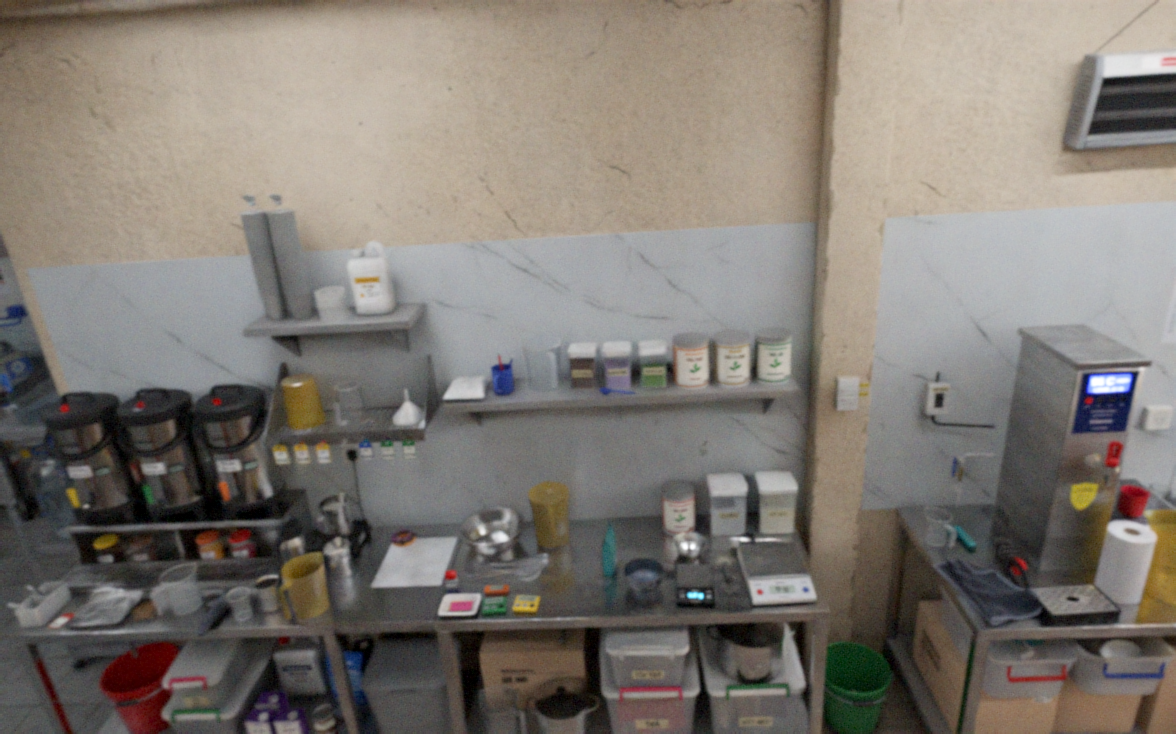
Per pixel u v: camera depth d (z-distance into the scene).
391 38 2.360
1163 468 2.842
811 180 2.485
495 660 2.810
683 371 2.563
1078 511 2.416
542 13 2.320
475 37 2.352
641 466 2.909
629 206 2.536
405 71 2.396
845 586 2.952
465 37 2.353
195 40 2.380
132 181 2.556
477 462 2.925
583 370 2.605
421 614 2.499
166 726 2.906
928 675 2.854
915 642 2.966
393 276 2.650
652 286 2.635
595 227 2.567
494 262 2.620
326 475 2.968
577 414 2.833
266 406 2.861
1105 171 2.446
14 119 2.490
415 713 2.694
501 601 2.506
